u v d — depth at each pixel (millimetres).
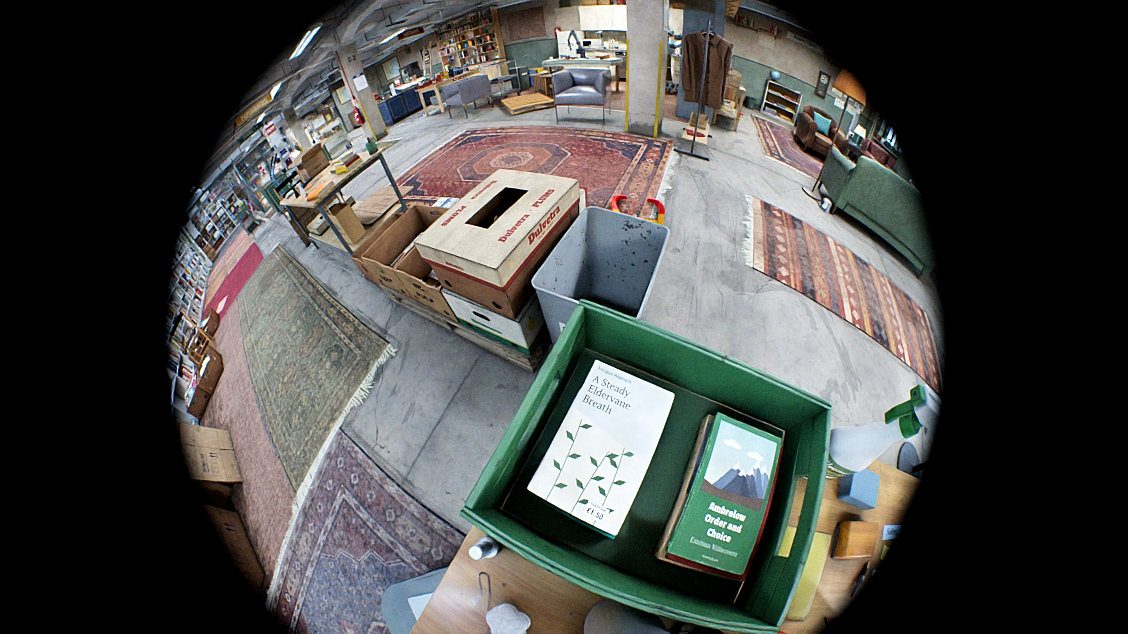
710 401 380
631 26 1648
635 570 273
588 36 4674
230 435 1180
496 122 3532
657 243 1001
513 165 2466
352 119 7636
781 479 284
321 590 704
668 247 1640
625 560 282
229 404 1347
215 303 2591
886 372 959
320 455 1120
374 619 672
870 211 1409
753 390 307
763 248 1586
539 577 289
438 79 4488
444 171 2653
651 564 274
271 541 796
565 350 347
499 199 1158
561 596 272
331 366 1429
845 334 1163
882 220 1342
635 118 2591
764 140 2884
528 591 278
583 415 322
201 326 1865
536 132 2992
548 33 4917
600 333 394
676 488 324
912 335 1010
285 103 4234
